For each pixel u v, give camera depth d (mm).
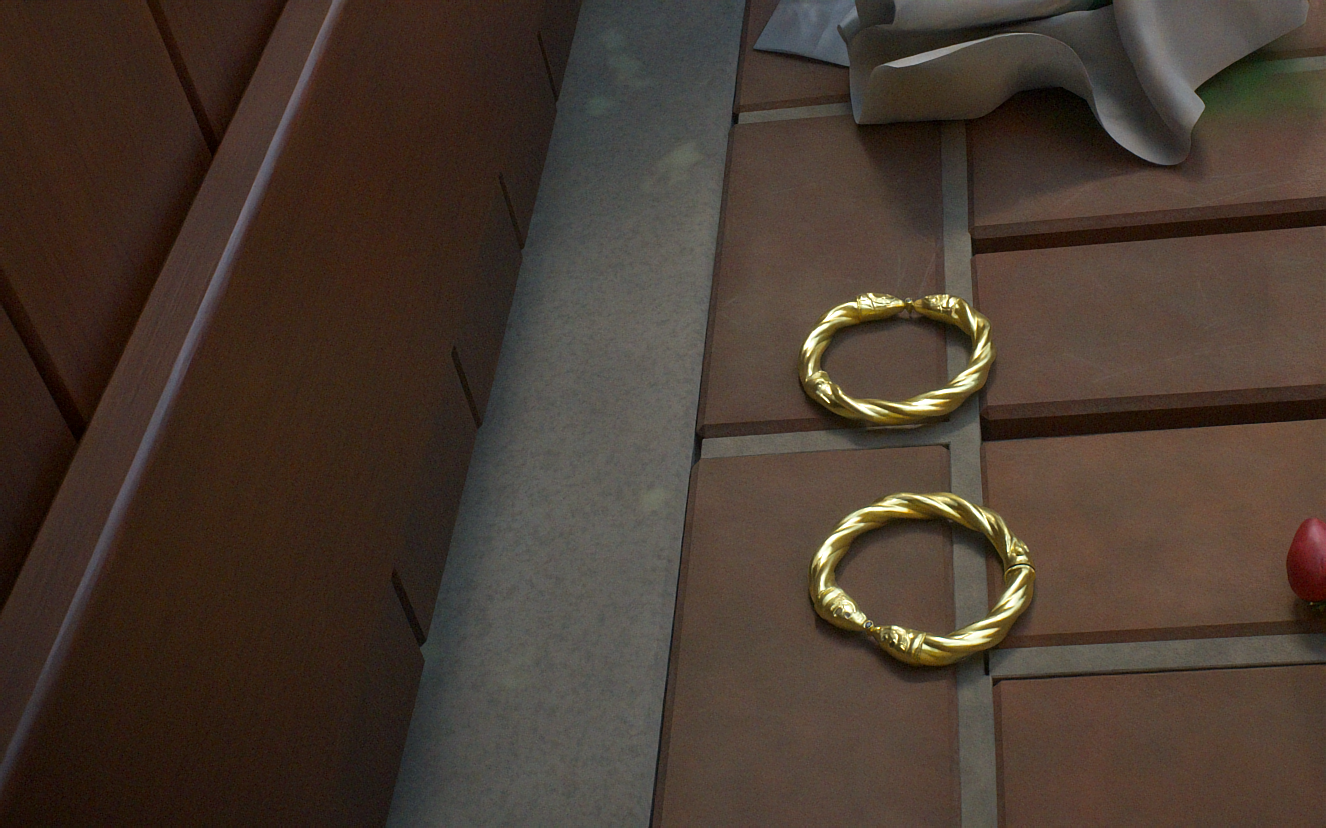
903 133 880
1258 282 761
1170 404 721
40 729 369
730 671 653
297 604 498
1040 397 731
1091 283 778
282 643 486
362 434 556
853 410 730
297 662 495
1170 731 606
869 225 831
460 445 719
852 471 718
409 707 639
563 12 945
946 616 657
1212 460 691
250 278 486
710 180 879
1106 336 752
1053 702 622
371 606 551
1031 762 605
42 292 426
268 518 484
